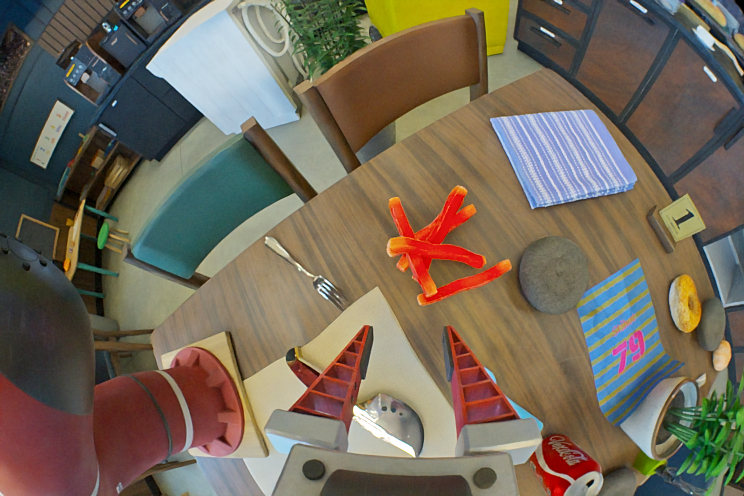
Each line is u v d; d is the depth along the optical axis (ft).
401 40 1.058
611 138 0.874
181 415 0.795
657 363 0.589
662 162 2.182
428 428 0.890
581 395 0.738
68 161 4.615
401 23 3.194
